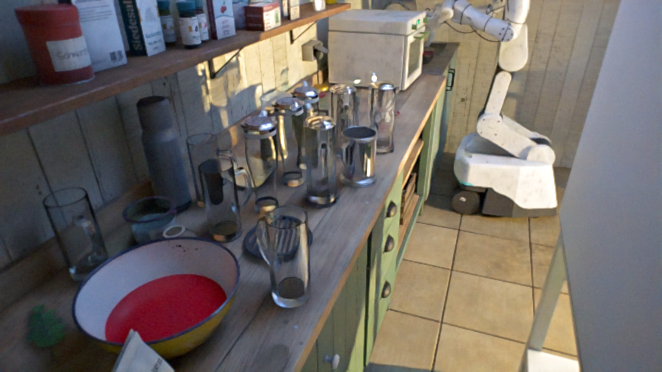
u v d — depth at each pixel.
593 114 1.120
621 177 0.815
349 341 1.238
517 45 2.352
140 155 1.141
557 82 3.083
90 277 0.756
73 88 0.751
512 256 2.398
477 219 2.728
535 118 3.248
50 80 0.757
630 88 0.855
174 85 1.221
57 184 0.927
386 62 2.031
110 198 1.070
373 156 1.237
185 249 0.864
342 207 1.158
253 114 1.617
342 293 1.069
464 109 3.400
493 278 2.244
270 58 1.720
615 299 0.736
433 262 2.357
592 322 0.836
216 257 0.848
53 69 0.748
